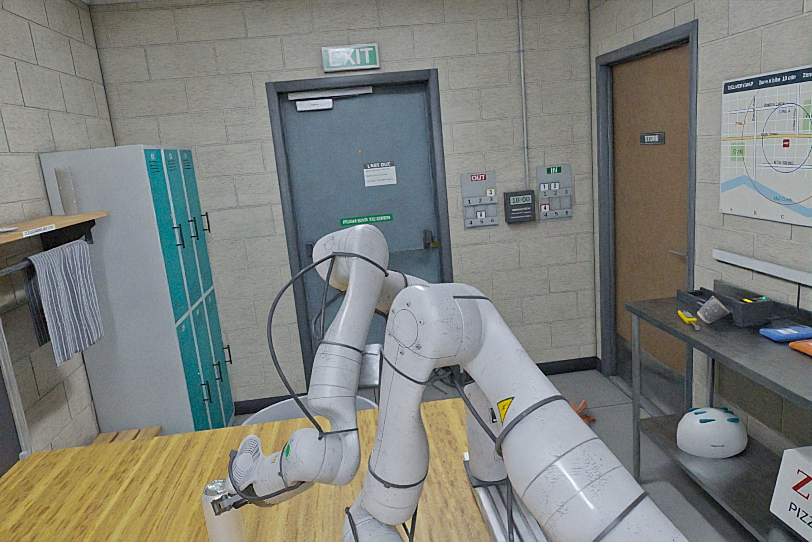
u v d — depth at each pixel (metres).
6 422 1.587
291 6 3.463
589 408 3.582
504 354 0.604
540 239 3.917
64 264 2.289
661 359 3.380
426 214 3.971
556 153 3.809
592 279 4.014
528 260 3.938
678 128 2.954
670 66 2.964
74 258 2.368
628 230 3.607
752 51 2.273
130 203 2.688
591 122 3.796
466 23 3.586
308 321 4.001
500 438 0.547
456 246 3.870
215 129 3.559
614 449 3.097
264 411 2.309
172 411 2.911
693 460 2.363
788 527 1.901
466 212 3.821
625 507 0.471
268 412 2.324
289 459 0.772
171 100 3.499
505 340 0.611
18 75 2.519
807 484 1.842
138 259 2.743
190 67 3.473
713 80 2.524
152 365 2.853
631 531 0.464
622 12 3.236
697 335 2.146
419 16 3.549
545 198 3.857
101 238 2.706
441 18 3.564
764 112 2.230
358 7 3.503
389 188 3.909
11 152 2.404
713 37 2.492
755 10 2.231
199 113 3.531
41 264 2.110
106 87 3.448
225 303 3.783
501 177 3.804
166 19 3.407
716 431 2.354
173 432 2.934
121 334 2.806
